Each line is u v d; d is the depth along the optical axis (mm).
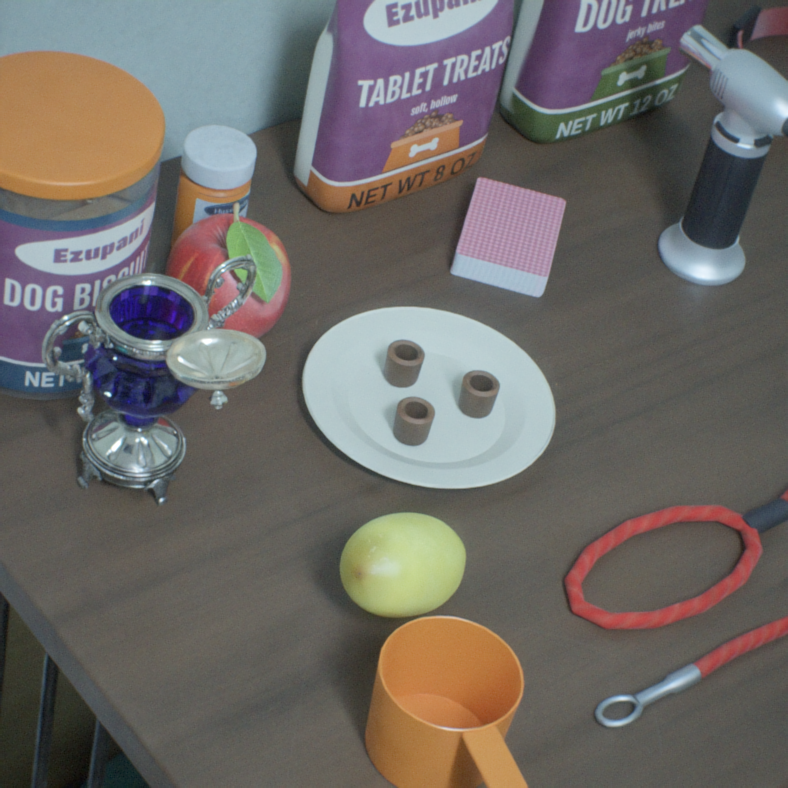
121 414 1360
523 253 1567
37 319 1367
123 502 1367
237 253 1422
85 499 1363
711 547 1424
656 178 1684
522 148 1682
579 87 1653
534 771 1276
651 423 1495
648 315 1572
